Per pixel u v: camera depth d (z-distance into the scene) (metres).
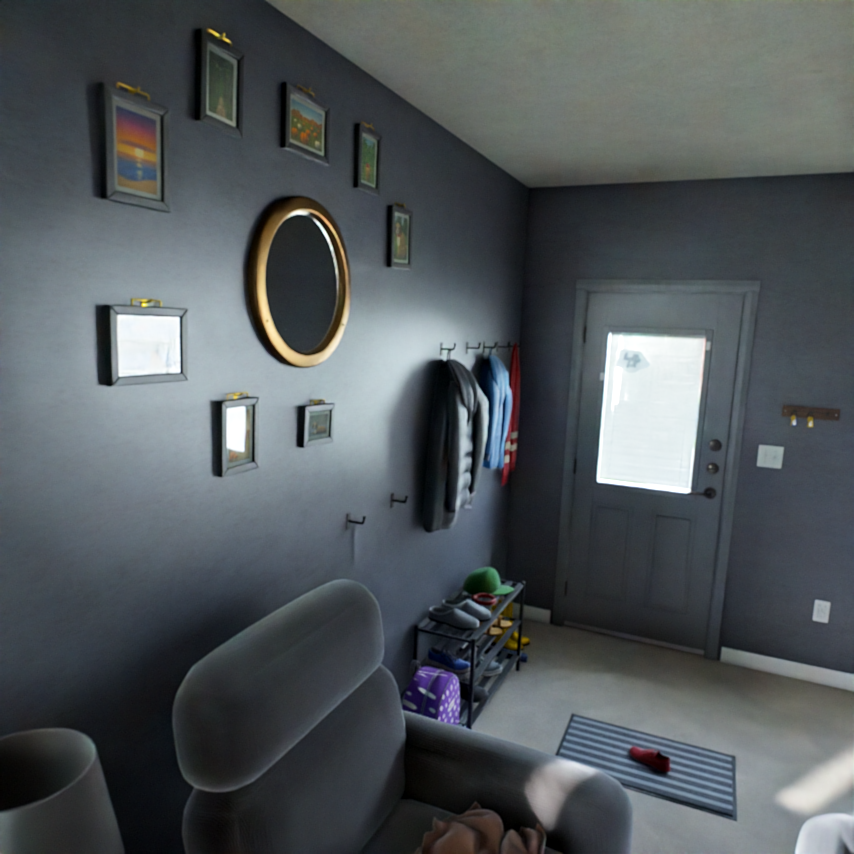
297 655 1.626
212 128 1.629
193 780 1.442
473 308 3.343
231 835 1.417
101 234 1.383
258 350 1.874
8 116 1.188
